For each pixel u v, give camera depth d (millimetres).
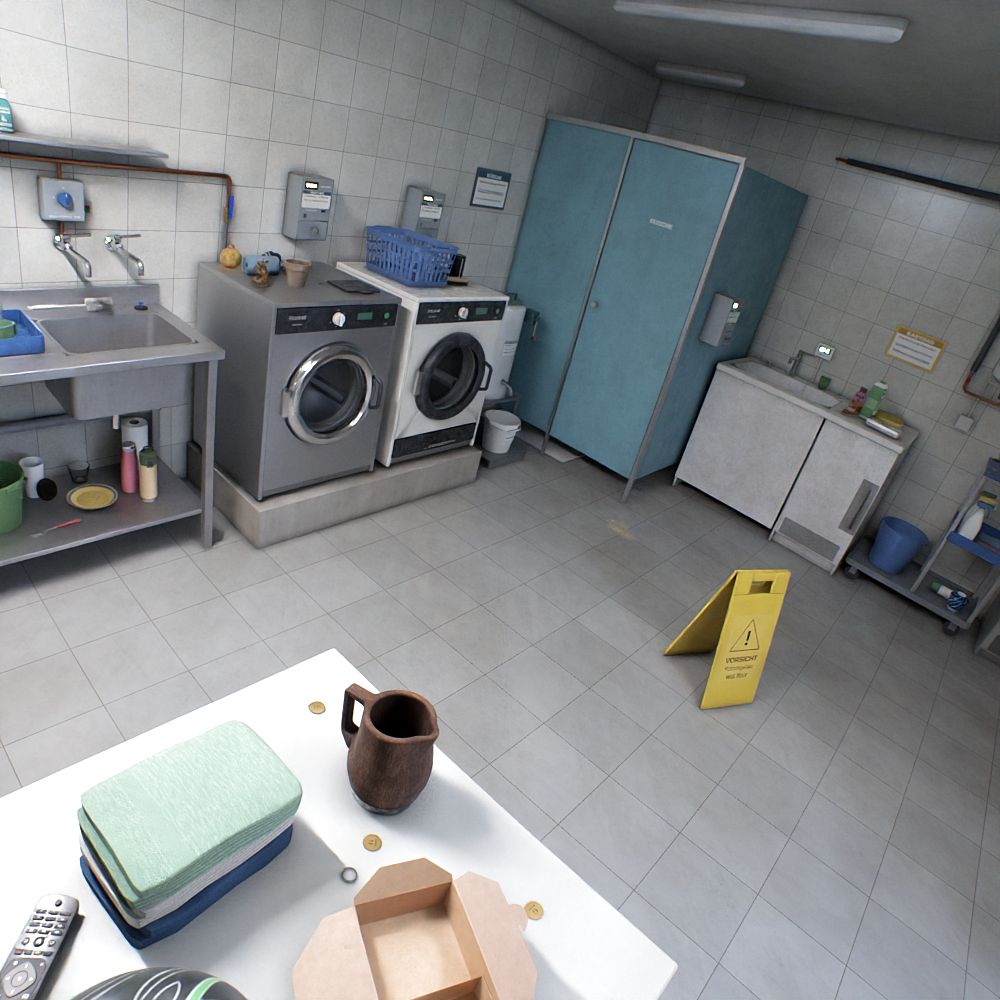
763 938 1794
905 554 3712
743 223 3432
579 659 2726
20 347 1947
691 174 3305
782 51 2747
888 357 3873
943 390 3709
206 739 864
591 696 2550
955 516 3631
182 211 2554
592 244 3800
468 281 3330
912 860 2143
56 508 2460
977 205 3376
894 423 3672
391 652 2516
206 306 2727
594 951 860
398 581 2905
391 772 918
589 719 2440
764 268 3965
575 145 3703
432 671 2479
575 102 3879
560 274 3997
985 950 1902
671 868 1946
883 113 3349
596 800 2121
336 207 3081
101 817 730
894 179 3606
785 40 2570
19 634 2123
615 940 880
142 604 2402
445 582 2977
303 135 2765
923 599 3569
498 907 804
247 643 2373
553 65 3595
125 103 2202
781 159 3993
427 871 845
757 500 4077
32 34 1928
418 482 3478
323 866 885
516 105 3557
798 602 3520
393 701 985
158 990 524
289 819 868
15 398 2420
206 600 2510
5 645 2068
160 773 797
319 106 2746
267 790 816
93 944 726
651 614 3119
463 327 3212
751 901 1893
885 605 3716
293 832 919
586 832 2004
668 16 2485
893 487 4030
